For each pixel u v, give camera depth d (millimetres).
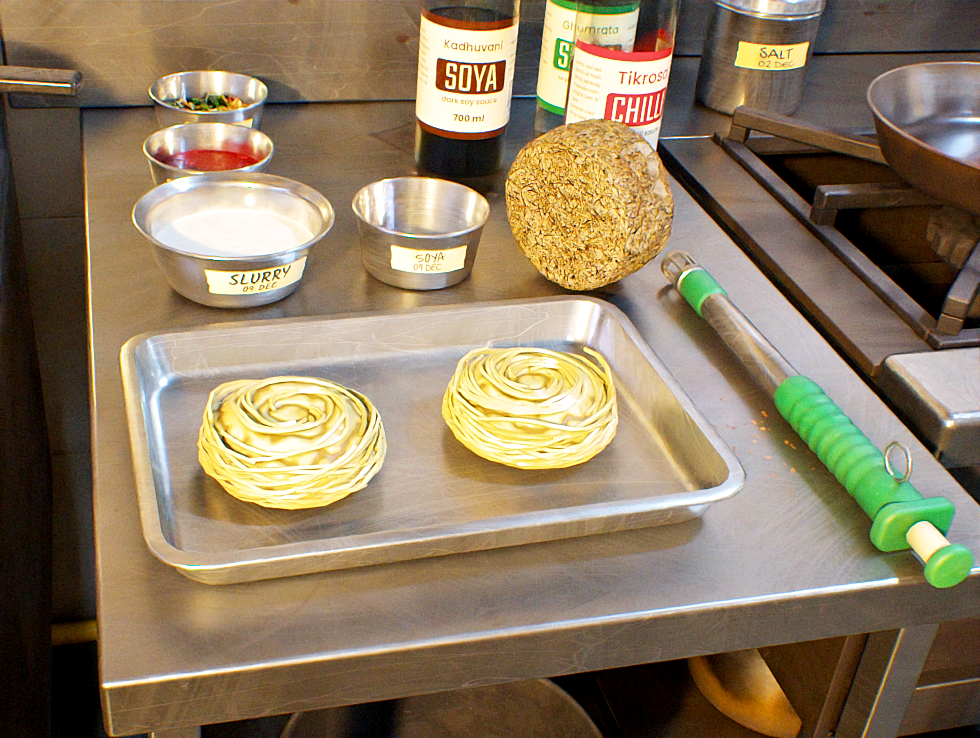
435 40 934
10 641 771
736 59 1156
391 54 1093
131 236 873
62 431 1450
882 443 726
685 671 1511
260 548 571
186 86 1020
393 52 1092
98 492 640
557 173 810
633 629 596
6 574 780
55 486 1490
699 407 744
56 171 1279
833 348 872
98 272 828
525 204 841
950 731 1461
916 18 1365
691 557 630
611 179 784
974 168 906
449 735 1107
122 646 553
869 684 729
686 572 620
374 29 1077
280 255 761
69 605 1595
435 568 610
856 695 743
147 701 545
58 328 1376
